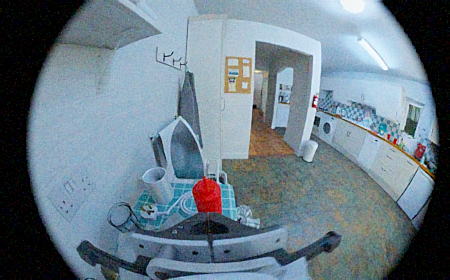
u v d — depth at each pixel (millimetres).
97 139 207
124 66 270
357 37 599
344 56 1388
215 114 1228
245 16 1068
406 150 601
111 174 259
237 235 53
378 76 1142
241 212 1165
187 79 844
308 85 1786
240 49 1418
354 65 1521
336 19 545
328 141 2891
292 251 721
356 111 2144
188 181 1228
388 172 943
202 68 1008
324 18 644
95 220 142
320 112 3137
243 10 921
